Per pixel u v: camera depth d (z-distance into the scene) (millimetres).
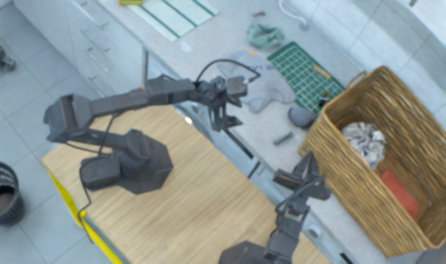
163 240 1165
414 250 931
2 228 1945
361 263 1074
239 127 1191
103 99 868
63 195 1494
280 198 1267
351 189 1041
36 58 2303
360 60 1297
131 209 1189
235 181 1242
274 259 844
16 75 2254
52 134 860
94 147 1249
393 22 1069
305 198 875
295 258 1172
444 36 668
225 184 1236
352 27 1227
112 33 1473
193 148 1270
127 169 1160
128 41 1411
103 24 1427
